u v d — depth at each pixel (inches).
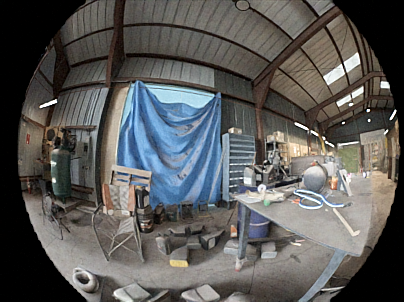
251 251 39.21
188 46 106.76
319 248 25.91
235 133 116.11
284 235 47.20
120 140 84.16
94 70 78.02
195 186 106.79
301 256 27.57
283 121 184.89
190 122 112.86
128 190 49.37
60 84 47.20
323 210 14.79
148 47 95.91
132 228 35.30
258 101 152.16
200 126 112.91
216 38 97.15
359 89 84.45
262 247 40.69
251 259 35.79
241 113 147.29
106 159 84.95
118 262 24.41
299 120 217.55
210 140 118.06
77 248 15.37
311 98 184.89
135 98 92.71
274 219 17.77
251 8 50.36
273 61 115.26
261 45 101.38
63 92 55.75
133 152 89.35
